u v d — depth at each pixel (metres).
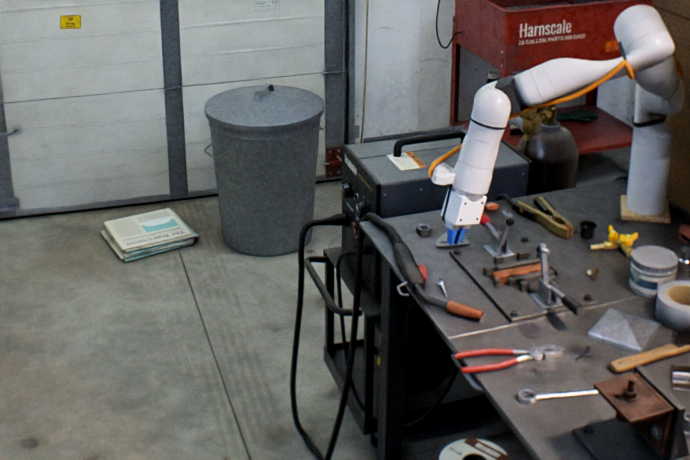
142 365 2.964
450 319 1.724
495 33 3.922
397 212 2.370
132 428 2.648
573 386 1.498
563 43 3.906
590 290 1.796
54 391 2.821
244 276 3.525
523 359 1.574
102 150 4.041
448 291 1.823
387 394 2.169
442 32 4.378
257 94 3.647
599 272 1.862
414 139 2.507
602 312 1.715
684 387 1.464
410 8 4.309
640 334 1.606
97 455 2.527
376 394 2.588
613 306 1.733
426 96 4.433
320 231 3.873
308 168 3.646
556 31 3.884
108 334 3.142
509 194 2.445
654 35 1.647
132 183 4.110
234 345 3.073
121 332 3.155
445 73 4.430
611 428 1.367
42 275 3.538
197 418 2.695
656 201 2.063
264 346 3.064
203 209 4.100
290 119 3.524
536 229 2.063
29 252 3.719
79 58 3.926
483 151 1.753
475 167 1.760
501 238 1.928
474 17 4.110
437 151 2.536
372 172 2.414
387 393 2.168
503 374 1.545
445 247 2.002
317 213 4.038
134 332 3.155
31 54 3.872
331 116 4.272
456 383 2.621
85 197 4.070
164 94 4.054
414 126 4.453
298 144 3.567
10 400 2.770
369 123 4.389
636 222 2.068
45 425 2.655
